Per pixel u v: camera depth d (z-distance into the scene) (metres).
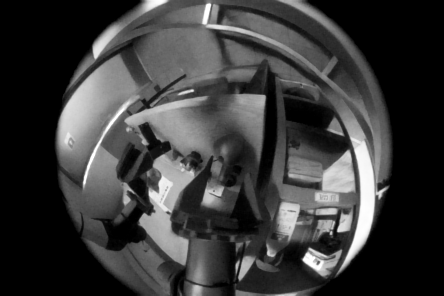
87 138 0.361
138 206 0.166
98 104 0.424
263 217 0.093
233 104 0.140
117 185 0.812
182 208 0.063
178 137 0.328
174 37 0.474
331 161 0.315
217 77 0.669
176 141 0.372
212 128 0.211
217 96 0.168
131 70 0.689
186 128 0.253
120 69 0.509
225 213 0.566
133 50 0.490
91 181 0.380
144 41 0.424
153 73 0.964
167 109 0.210
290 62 0.469
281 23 0.189
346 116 0.445
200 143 0.299
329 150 0.281
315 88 0.457
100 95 0.403
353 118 0.374
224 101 0.150
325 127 0.418
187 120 0.219
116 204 0.730
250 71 0.539
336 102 0.452
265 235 0.162
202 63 0.764
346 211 1.518
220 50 0.598
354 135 0.467
